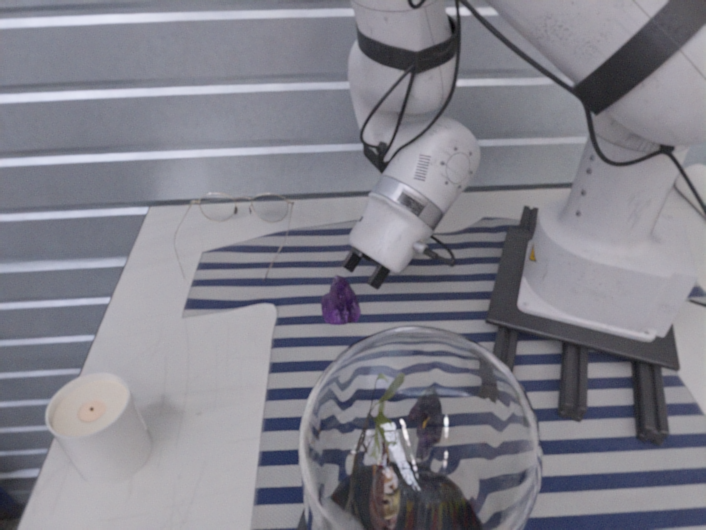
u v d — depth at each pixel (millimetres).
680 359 483
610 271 437
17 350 867
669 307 447
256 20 571
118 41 571
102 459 359
